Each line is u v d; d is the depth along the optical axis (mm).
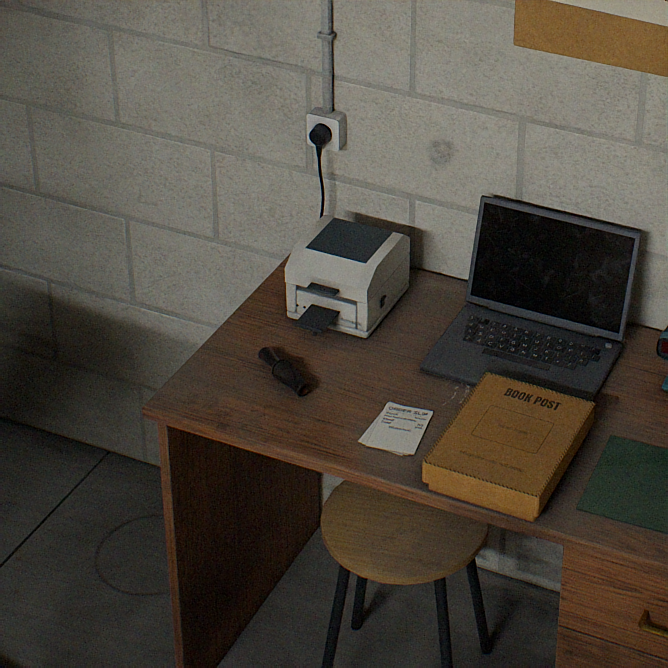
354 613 3388
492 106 3067
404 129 3165
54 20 3378
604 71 2946
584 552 2633
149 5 3268
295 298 3075
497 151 3107
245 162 3349
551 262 3072
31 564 3548
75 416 3877
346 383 2940
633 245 3014
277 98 3247
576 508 2671
